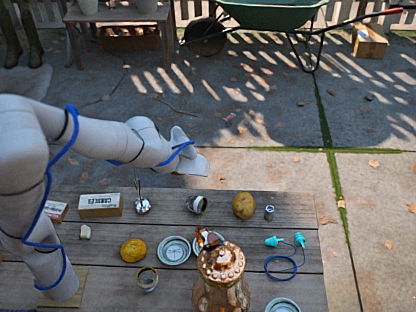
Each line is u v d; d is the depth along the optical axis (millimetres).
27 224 751
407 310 1869
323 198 2326
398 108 2840
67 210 1317
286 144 2628
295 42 3453
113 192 1365
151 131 820
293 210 1295
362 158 2527
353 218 2227
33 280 1045
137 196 1351
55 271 1001
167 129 2756
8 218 705
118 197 1292
